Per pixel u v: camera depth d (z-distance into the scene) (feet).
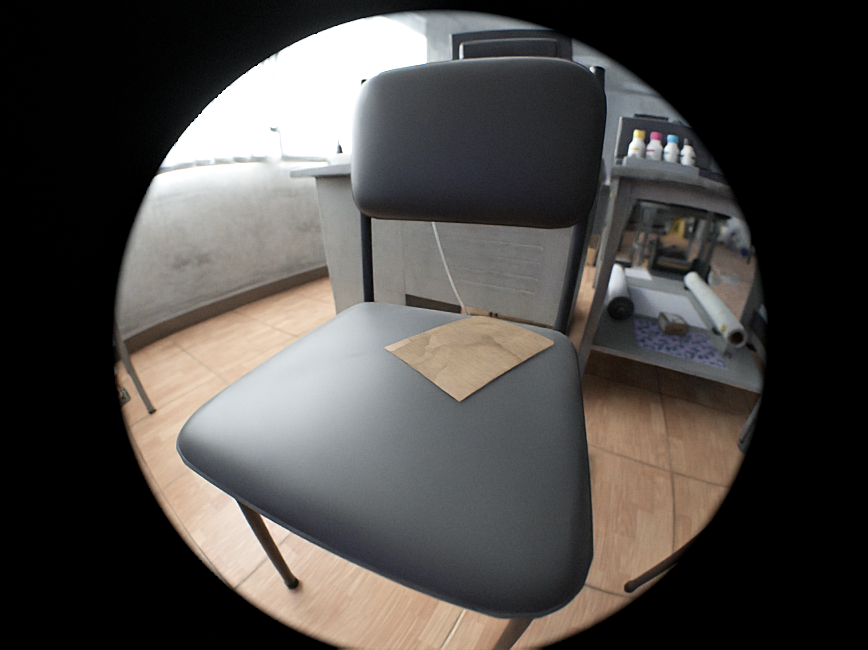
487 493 0.687
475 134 1.238
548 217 1.304
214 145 4.181
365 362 1.146
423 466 0.748
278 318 5.208
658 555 1.712
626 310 3.454
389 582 1.683
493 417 0.901
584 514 0.681
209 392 3.294
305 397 0.970
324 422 0.873
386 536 0.619
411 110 1.290
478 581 0.545
